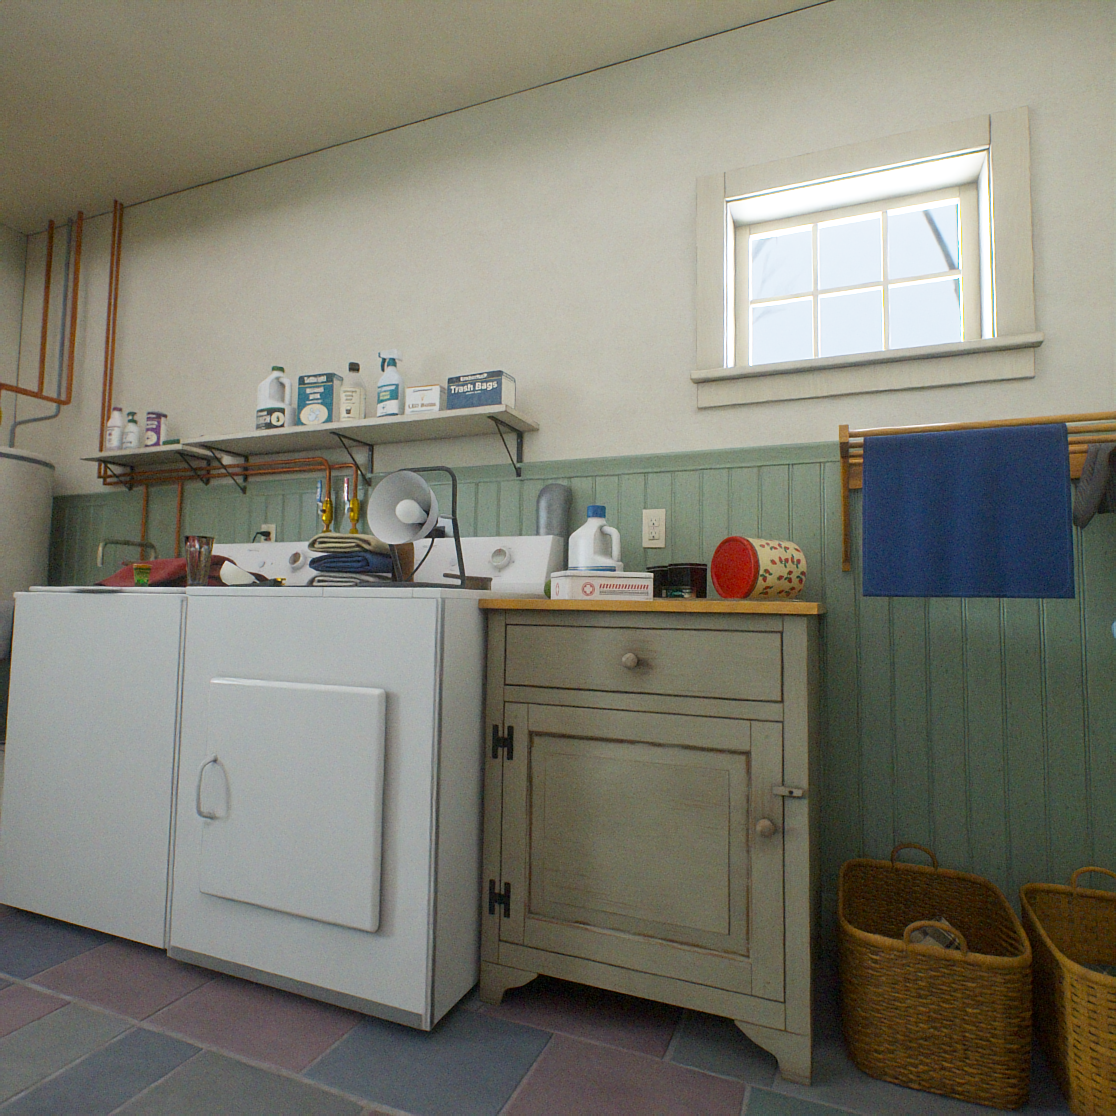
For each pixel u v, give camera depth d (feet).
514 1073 4.354
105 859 5.944
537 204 7.593
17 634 6.596
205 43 7.165
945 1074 4.181
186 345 9.507
